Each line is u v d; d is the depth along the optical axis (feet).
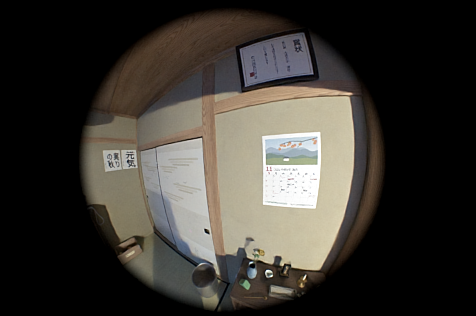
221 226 2.166
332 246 1.145
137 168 4.383
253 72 1.384
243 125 1.730
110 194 3.001
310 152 1.296
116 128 3.298
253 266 1.473
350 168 1.037
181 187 2.769
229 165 1.936
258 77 1.386
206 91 1.970
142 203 4.463
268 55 1.186
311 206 1.332
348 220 1.042
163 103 2.852
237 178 1.886
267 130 1.559
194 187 2.501
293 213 1.478
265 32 1.152
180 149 2.610
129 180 3.942
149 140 3.503
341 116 1.030
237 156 1.842
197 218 2.618
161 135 2.996
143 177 4.584
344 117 1.010
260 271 1.555
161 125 2.962
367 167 0.878
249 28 1.098
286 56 1.090
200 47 1.467
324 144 1.199
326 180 1.221
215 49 1.564
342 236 1.072
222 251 2.269
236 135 1.809
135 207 4.057
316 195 1.292
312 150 1.280
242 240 1.985
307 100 1.228
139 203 4.302
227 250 2.232
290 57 1.073
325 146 1.195
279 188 1.550
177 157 2.706
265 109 1.532
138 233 3.883
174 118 2.595
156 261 2.916
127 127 3.802
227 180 1.990
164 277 2.296
